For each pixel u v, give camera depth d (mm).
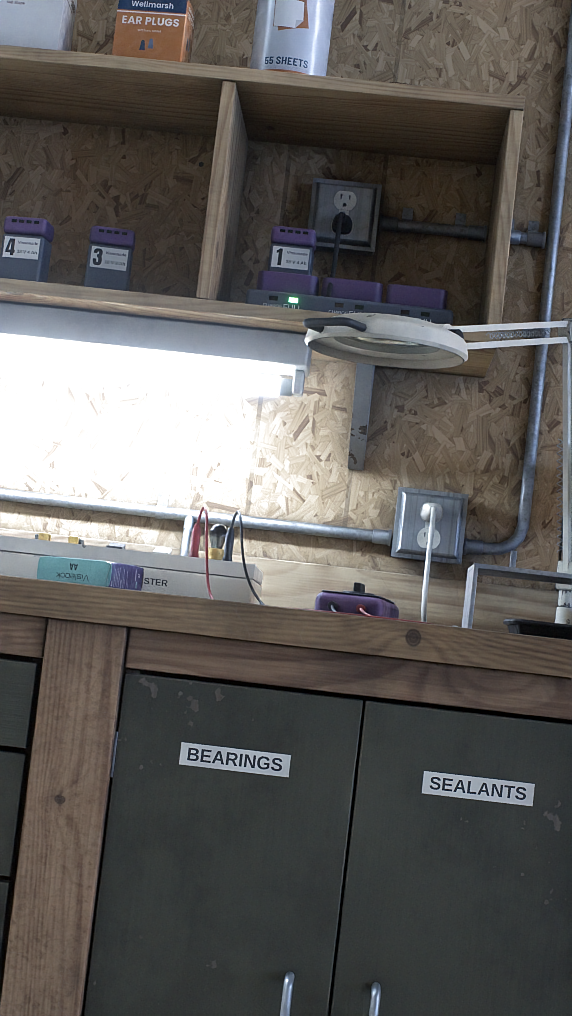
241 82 2452
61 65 2468
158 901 1908
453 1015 1885
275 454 2685
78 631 1928
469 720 1911
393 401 2685
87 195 2732
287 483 2680
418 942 1893
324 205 2662
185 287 2713
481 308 2634
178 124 2686
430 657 1891
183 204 2725
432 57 2729
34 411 2706
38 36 2526
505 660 1887
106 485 2692
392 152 2703
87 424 2701
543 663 1885
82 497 2679
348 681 1920
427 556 2465
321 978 1894
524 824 1899
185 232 2721
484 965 1888
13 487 2697
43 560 2039
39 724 1921
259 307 2416
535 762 1904
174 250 2719
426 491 2631
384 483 2674
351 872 1902
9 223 2505
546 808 1900
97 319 2491
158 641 1932
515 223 2701
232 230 2634
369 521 2670
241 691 1924
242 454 2687
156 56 2531
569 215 2698
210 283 2426
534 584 2652
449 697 1914
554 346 2682
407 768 1909
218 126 2444
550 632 2140
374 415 2684
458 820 1902
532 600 2629
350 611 2213
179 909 1906
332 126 2607
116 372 2522
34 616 1941
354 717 1916
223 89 2449
